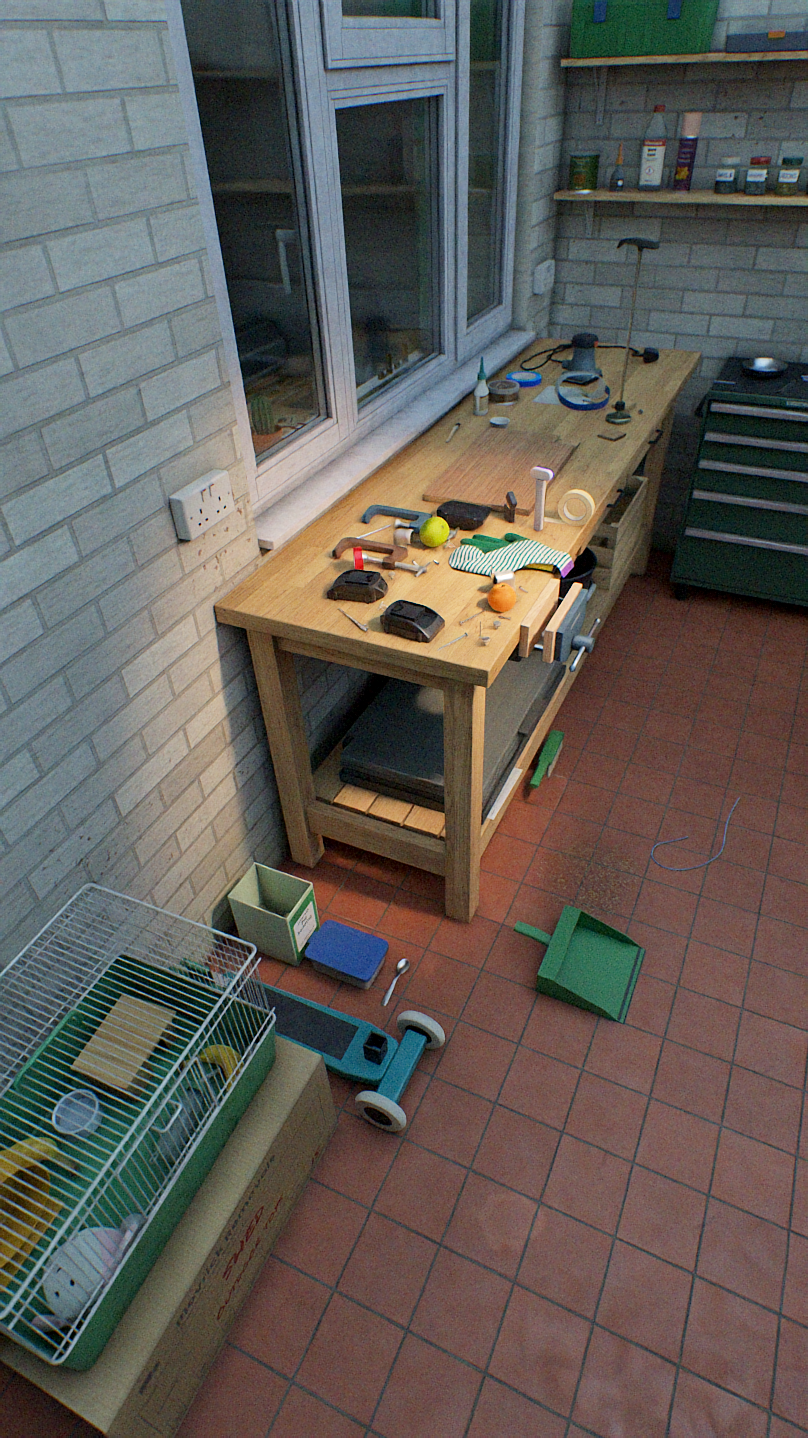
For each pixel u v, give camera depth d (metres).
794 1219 1.567
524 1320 1.457
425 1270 1.521
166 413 1.428
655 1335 1.434
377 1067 1.748
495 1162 1.663
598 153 2.733
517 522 1.938
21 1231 1.303
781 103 2.539
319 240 1.789
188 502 1.491
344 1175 1.653
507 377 2.725
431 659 1.526
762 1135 1.688
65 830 1.468
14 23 1.010
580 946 2.047
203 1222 1.323
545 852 2.293
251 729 1.964
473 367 2.676
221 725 1.841
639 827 2.355
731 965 1.997
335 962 1.958
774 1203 1.590
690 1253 1.529
